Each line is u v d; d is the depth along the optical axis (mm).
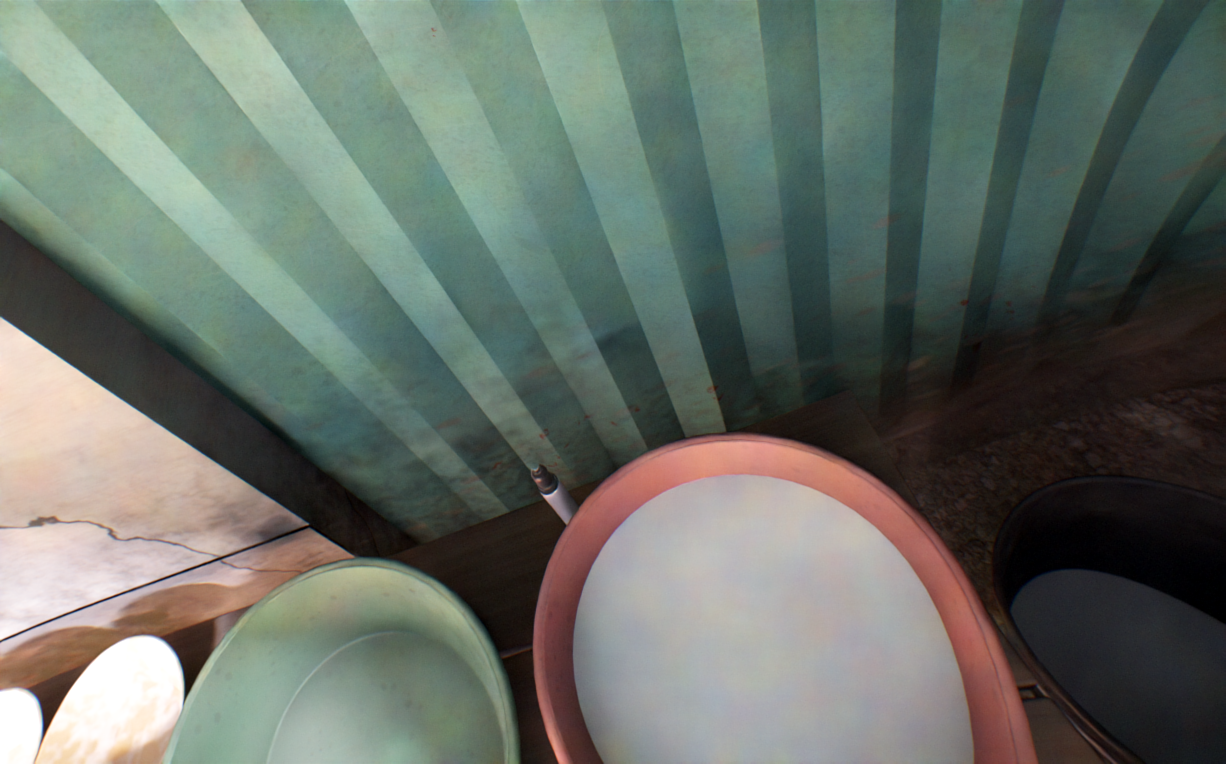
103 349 656
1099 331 1082
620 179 687
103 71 506
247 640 741
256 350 752
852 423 777
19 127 532
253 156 597
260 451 839
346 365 804
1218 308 1110
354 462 924
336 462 930
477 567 821
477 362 841
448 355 838
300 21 518
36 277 611
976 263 891
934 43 659
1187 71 746
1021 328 1038
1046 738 594
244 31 510
